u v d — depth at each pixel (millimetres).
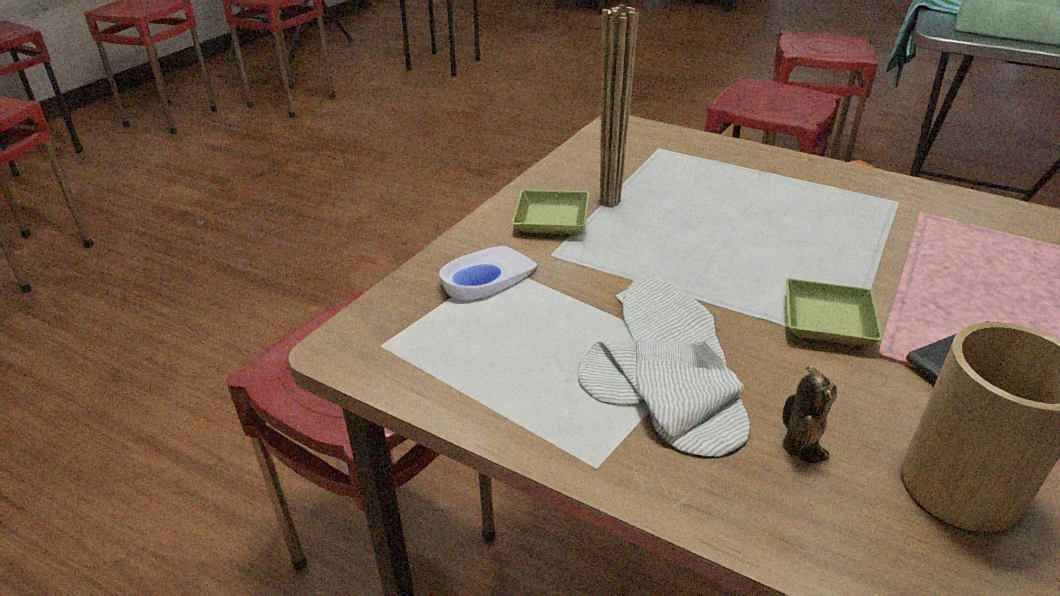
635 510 554
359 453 781
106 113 3183
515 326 736
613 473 583
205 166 2741
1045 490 564
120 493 1501
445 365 689
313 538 1414
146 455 1585
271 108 3203
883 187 974
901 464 588
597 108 3172
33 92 3051
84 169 2733
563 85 3402
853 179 993
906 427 620
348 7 4384
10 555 1378
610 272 811
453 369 684
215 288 2095
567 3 4587
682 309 737
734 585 520
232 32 3015
